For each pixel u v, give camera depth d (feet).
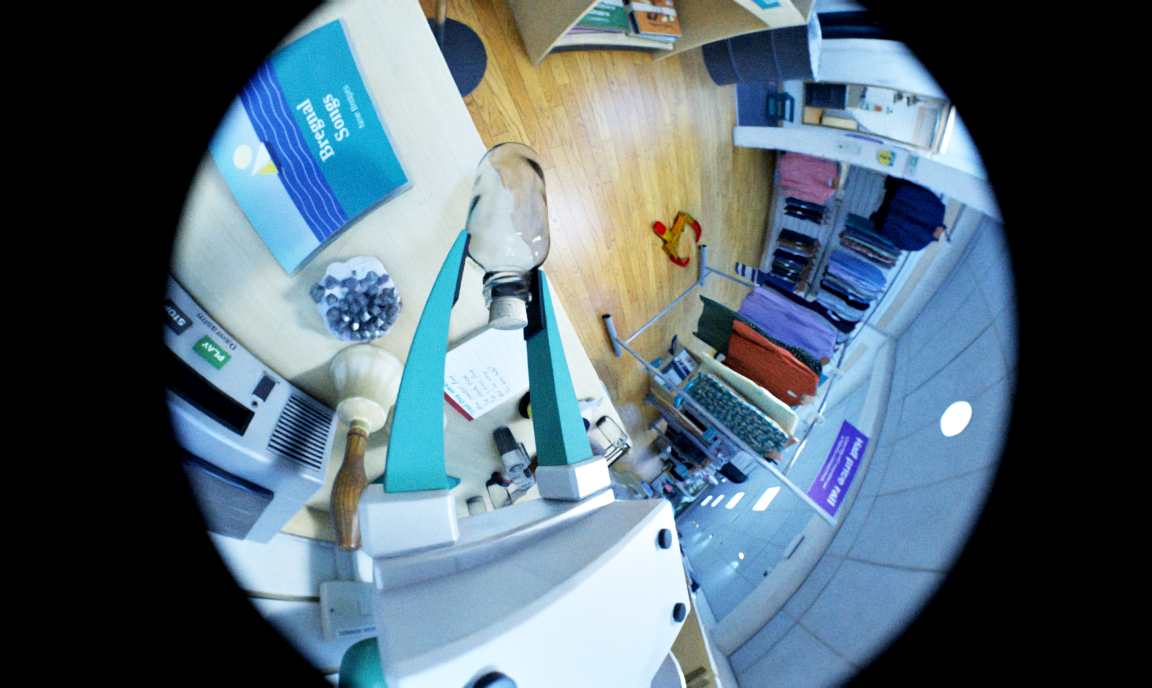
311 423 0.342
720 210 5.683
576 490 0.190
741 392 3.347
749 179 5.772
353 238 0.344
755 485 14.194
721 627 2.752
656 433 14.460
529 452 1.268
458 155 0.398
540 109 2.171
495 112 1.924
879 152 1.613
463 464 0.979
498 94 1.788
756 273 5.084
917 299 3.578
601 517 0.170
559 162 2.792
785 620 1.854
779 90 3.955
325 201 0.245
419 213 0.421
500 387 0.831
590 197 3.404
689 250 5.779
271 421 0.221
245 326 0.196
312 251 0.284
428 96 0.272
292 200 0.189
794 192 5.107
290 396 0.307
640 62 2.222
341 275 0.330
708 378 3.311
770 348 3.255
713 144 4.112
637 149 3.292
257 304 0.212
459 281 0.200
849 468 1.986
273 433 0.213
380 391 0.462
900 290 4.162
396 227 0.402
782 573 3.048
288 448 0.237
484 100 1.757
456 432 0.850
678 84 2.756
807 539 3.353
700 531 16.066
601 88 2.320
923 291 3.244
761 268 10.399
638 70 2.315
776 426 2.435
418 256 0.473
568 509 0.170
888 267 3.663
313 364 0.378
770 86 3.762
